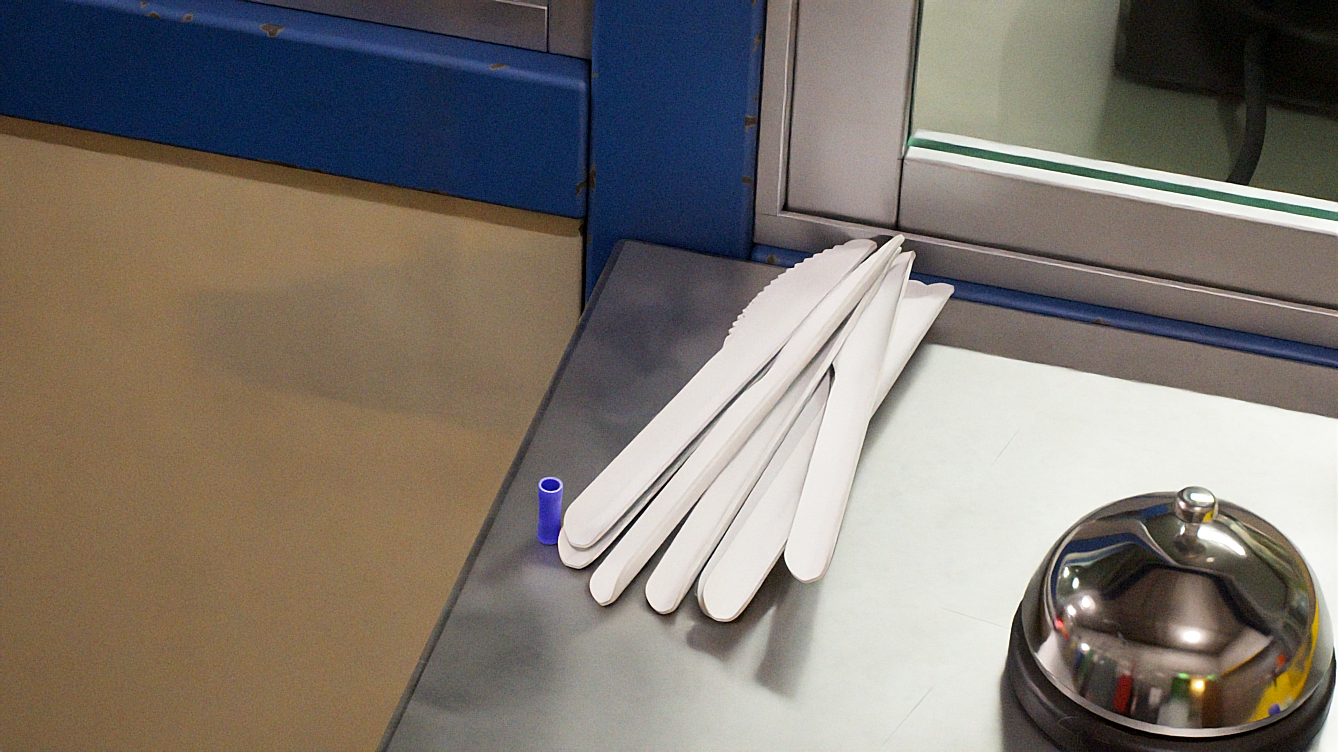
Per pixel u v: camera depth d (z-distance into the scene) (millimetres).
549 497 1044
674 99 1136
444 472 1252
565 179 1163
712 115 1136
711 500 1063
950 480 1082
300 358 1239
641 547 1036
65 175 1220
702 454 1073
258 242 1216
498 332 1212
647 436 1080
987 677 1018
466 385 1228
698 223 1160
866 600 1040
